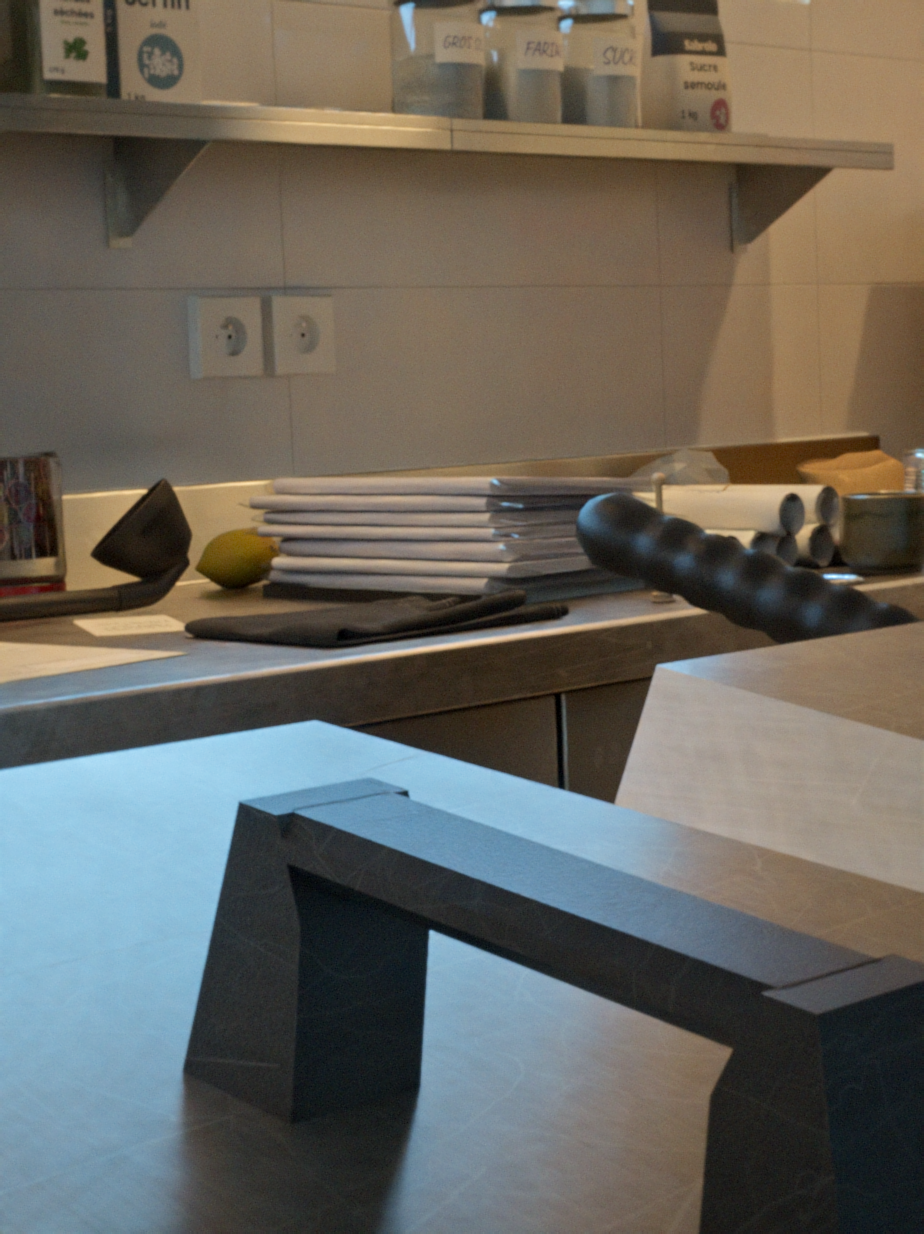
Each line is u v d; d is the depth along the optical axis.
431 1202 0.325
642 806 0.637
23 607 2.211
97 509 2.528
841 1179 0.280
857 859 0.587
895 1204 0.286
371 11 2.782
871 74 3.406
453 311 2.885
